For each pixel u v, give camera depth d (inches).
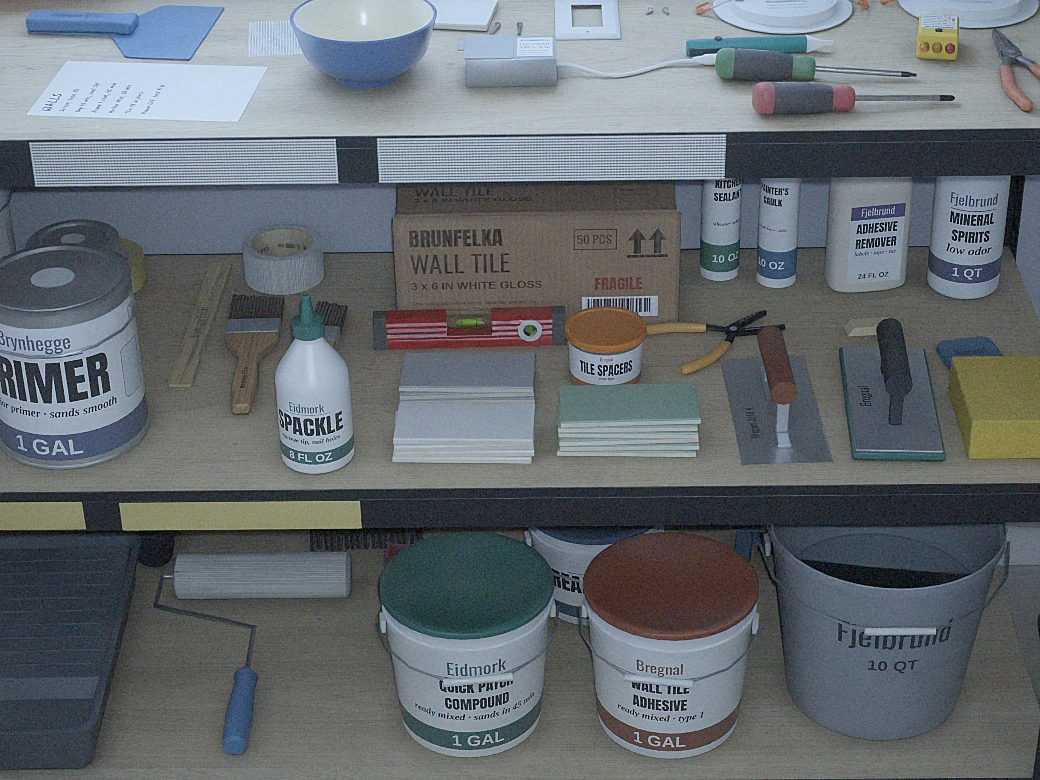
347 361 100.23
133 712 104.10
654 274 101.39
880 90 85.53
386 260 108.79
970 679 105.23
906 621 96.55
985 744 101.11
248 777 99.96
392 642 99.58
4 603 109.01
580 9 93.53
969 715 102.92
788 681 103.95
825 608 97.56
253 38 91.27
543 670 101.37
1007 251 108.55
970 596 97.26
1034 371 94.66
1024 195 107.95
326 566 110.42
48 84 87.39
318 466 91.76
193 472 92.39
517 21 92.45
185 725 103.21
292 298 105.53
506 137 82.53
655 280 101.56
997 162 82.92
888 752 100.74
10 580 110.25
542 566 100.54
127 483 91.74
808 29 90.79
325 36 88.45
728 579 99.70
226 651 108.05
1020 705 103.49
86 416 91.66
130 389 92.90
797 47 88.64
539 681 101.00
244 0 95.09
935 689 100.09
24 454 92.82
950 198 101.90
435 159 83.04
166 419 96.11
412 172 83.33
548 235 100.29
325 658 107.44
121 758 101.24
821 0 92.22
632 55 89.01
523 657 98.53
